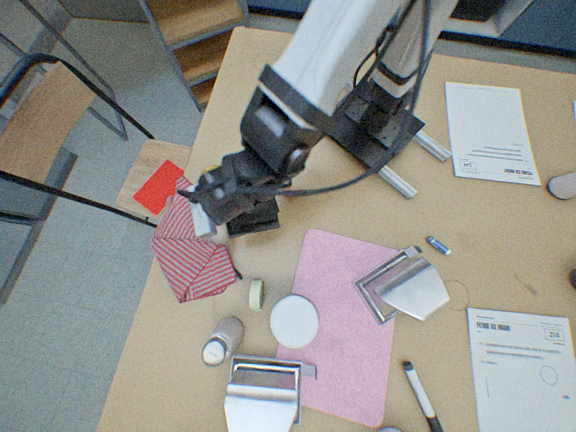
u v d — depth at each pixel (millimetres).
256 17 1699
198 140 527
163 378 392
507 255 449
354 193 488
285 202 483
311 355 399
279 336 345
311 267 442
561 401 378
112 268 1179
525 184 492
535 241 456
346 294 427
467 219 470
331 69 161
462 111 546
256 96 199
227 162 223
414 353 401
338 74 172
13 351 1070
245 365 379
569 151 515
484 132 529
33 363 1056
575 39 1415
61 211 1269
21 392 1023
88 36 1654
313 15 154
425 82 573
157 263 448
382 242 457
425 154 514
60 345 1078
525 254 449
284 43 612
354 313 418
